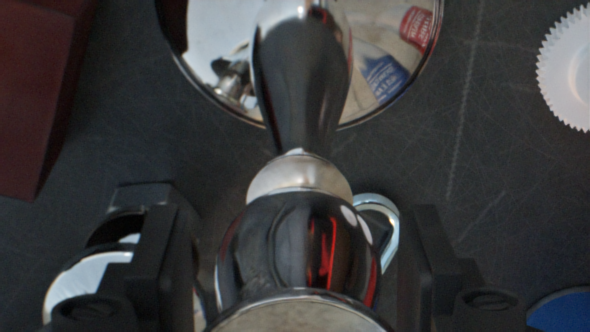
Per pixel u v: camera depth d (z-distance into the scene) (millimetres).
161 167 439
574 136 467
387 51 417
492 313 169
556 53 435
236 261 211
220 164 443
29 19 352
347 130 446
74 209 441
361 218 229
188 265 200
